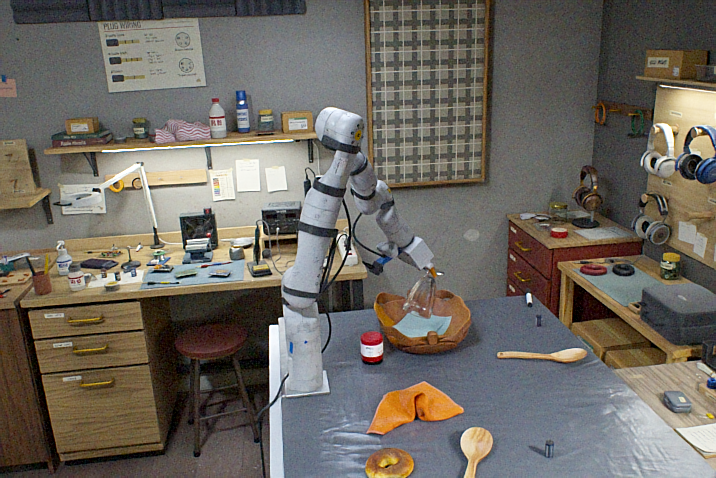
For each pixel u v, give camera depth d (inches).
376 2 111.70
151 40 110.64
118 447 106.97
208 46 112.25
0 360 99.07
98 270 107.83
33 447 104.07
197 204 120.06
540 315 81.53
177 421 120.26
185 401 126.84
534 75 121.64
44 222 117.21
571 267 106.72
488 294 133.82
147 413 105.07
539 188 128.47
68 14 106.31
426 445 59.07
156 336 109.61
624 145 115.96
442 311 84.14
